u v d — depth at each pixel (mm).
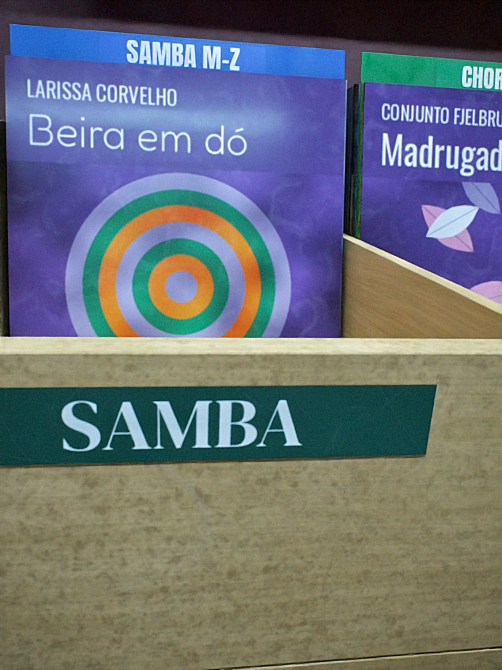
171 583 235
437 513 241
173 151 512
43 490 213
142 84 504
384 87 542
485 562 254
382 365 215
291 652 256
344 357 212
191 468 218
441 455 232
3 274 513
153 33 643
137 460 214
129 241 513
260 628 249
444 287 342
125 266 514
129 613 237
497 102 560
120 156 506
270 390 212
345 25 667
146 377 204
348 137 595
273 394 212
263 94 520
